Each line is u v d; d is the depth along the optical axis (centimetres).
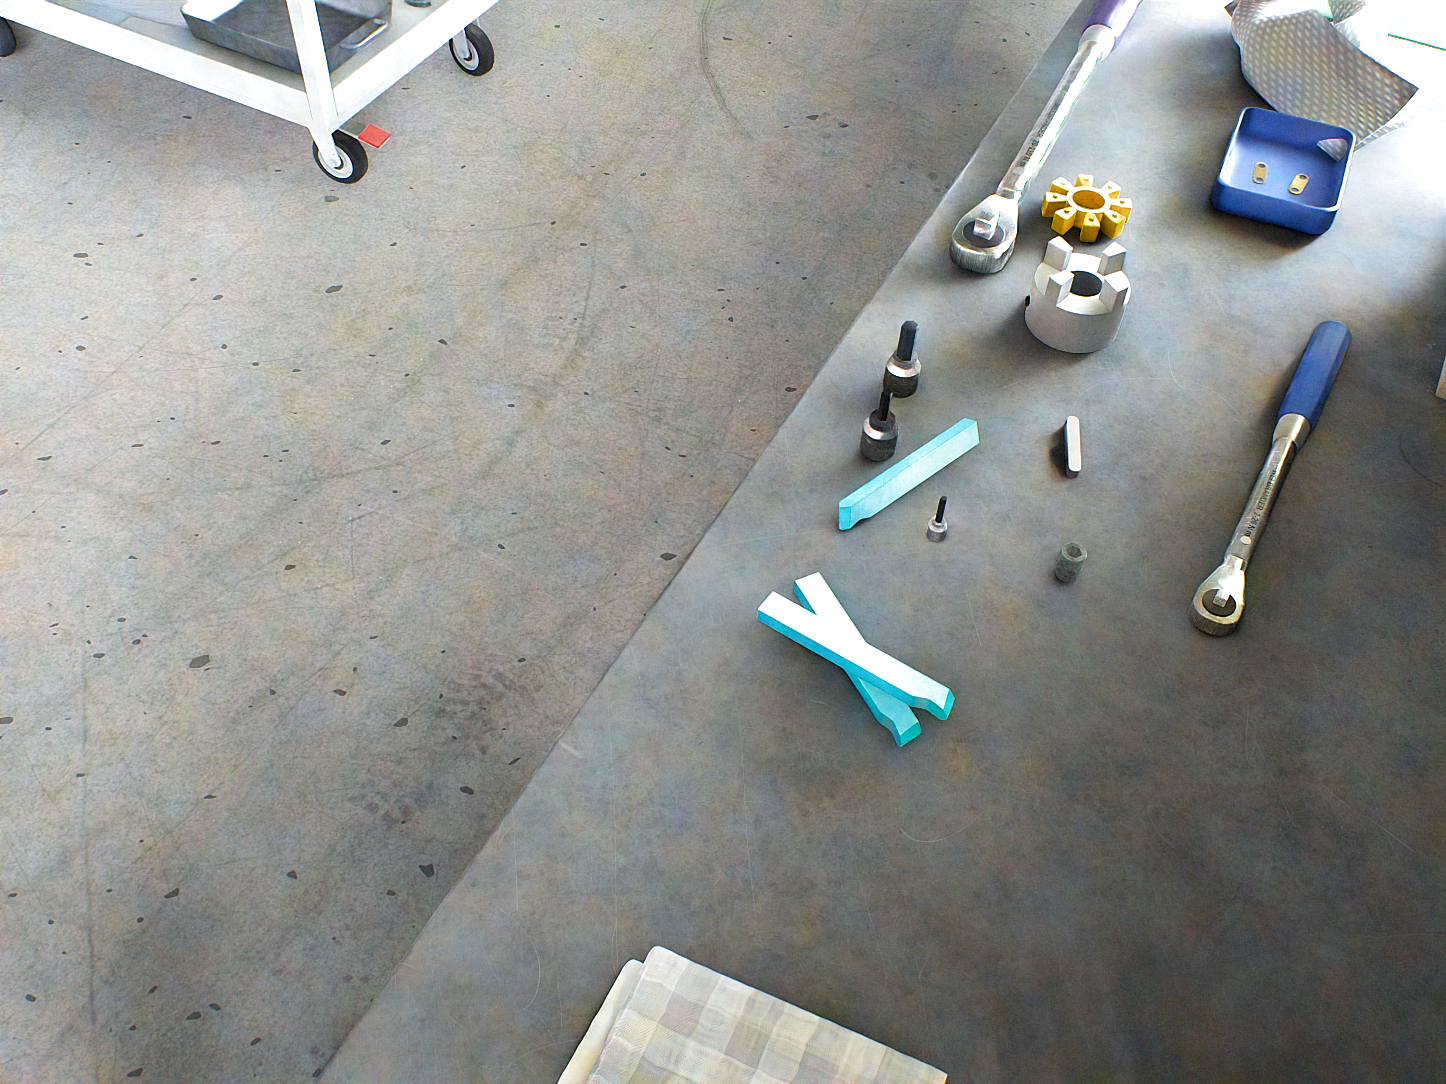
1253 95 116.9
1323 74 112.2
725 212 243.2
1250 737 75.6
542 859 69.6
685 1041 63.0
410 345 218.5
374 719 174.0
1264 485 85.4
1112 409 91.8
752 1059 62.5
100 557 189.2
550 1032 64.0
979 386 92.8
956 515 85.3
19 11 244.7
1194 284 100.5
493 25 280.5
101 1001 149.9
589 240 237.0
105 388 210.2
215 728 172.4
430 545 192.5
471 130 256.7
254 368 214.0
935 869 69.9
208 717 173.4
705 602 80.4
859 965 66.5
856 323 96.6
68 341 216.6
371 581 188.1
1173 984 66.4
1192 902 69.2
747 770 73.3
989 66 276.7
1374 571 83.5
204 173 245.6
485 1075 62.6
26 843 161.6
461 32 260.6
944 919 68.2
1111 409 91.8
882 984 66.0
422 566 190.0
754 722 75.2
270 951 154.2
